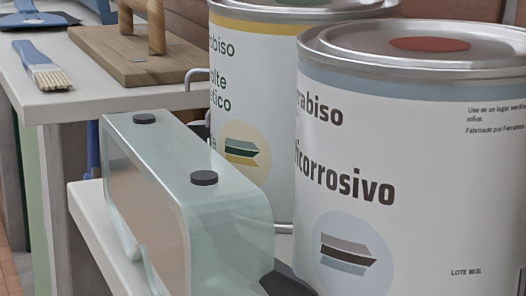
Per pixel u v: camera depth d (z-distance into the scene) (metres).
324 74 0.279
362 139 0.273
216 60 0.407
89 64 0.798
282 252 0.388
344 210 0.286
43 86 0.678
